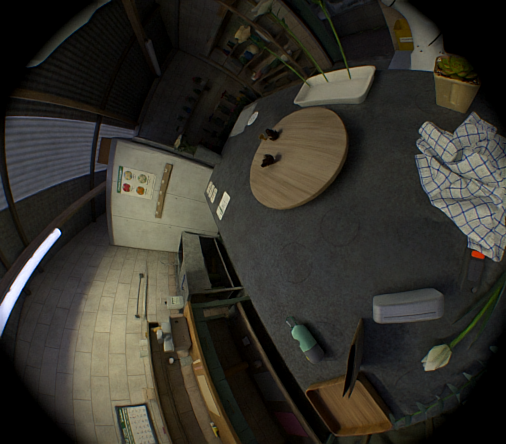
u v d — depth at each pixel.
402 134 0.126
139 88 1.301
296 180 0.293
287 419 0.537
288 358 0.259
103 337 0.681
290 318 0.293
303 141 0.284
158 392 0.569
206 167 1.837
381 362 0.103
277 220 0.393
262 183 0.397
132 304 1.227
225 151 0.915
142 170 1.400
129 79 0.938
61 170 0.658
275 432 0.484
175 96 1.950
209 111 2.538
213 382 0.653
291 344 0.267
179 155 1.639
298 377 0.215
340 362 0.162
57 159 0.530
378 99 0.148
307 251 0.298
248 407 0.755
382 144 0.165
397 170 0.147
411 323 0.092
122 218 1.582
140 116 1.852
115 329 0.846
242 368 1.126
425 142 0.089
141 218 1.766
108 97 0.825
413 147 0.113
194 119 2.518
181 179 1.768
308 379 0.194
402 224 0.141
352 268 0.207
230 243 0.604
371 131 0.181
